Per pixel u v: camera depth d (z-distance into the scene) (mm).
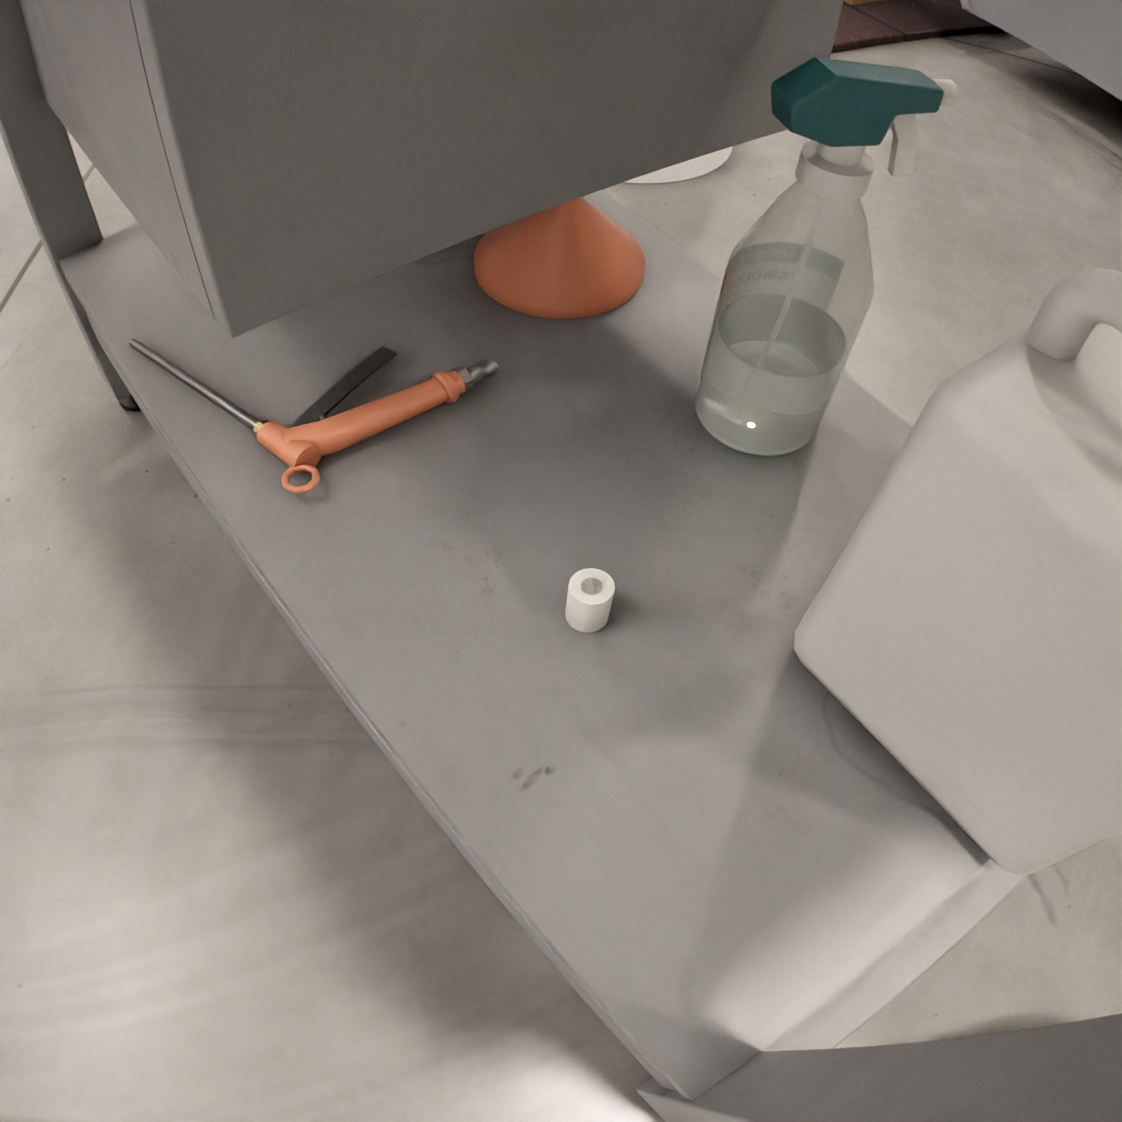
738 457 584
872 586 406
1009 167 1189
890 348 953
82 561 778
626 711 491
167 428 583
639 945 424
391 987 603
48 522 799
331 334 632
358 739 703
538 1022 594
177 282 661
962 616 365
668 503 563
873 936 427
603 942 425
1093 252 1090
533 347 630
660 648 511
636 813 461
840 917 433
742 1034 401
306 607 517
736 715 491
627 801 464
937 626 382
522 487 566
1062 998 596
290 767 689
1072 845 376
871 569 400
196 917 622
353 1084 563
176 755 688
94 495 816
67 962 593
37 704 704
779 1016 405
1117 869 653
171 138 316
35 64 523
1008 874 511
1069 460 295
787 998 410
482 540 545
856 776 474
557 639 512
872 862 448
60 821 652
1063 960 613
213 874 640
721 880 443
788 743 483
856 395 618
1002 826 413
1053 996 597
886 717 452
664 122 467
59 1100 531
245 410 593
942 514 343
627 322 646
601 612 497
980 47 1451
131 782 674
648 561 541
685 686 499
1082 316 299
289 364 615
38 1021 564
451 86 371
